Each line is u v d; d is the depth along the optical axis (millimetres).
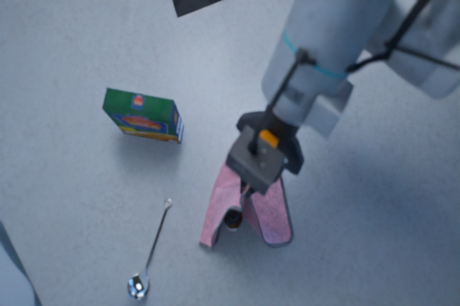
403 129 737
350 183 711
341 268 675
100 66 762
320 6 356
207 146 725
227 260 677
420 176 715
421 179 714
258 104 746
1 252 663
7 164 714
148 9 794
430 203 704
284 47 404
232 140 729
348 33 359
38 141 725
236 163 428
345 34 360
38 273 669
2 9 791
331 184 710
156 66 763
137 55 769
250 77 760
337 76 395
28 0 796
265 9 796
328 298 663
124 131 712
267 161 427
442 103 750
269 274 672
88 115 738
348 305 661
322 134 416
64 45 773
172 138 694
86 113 739
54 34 778
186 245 682
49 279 667
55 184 706
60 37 777
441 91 418
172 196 703
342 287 668
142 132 694
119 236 685
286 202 699
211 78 758
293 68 379
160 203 699
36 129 731
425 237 689
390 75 763
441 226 694
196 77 759
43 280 666
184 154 721
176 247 681
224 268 674
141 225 690
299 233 689
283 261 677
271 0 801
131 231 687
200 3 795
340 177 714
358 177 714
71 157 718
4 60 764
